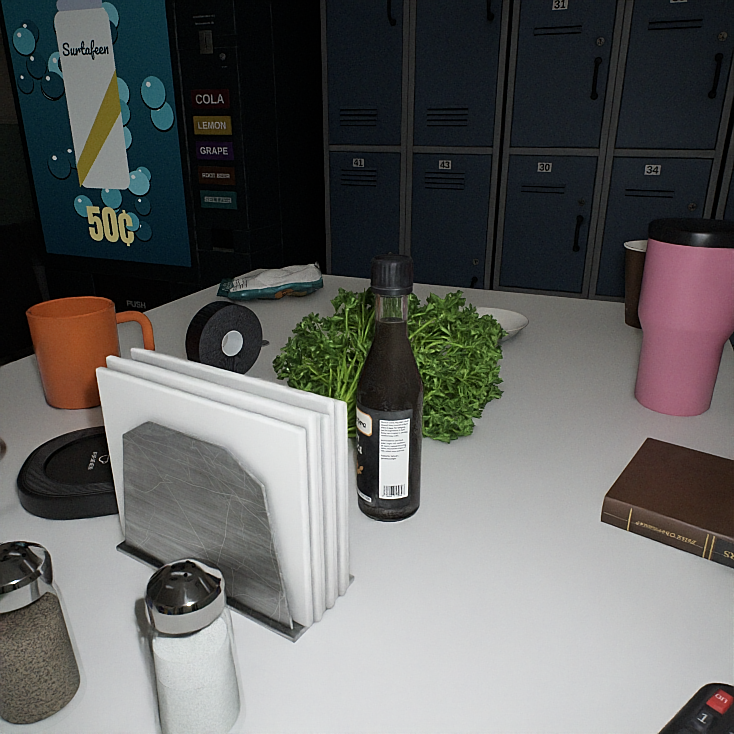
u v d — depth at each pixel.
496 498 0.475
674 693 0.312
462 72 1.898
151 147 1.984
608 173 1.839
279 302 0.993
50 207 2.225
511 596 0.376
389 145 2.084
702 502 0.431
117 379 0.372
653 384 0.609
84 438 0.523
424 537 0.430
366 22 1.955
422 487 0.489
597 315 0.926
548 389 0.669
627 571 0.397
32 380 0.692
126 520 0.405
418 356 0.524
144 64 1.896
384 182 2.102
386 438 0.419
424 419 0.563
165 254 2.102
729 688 0.295
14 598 0.270
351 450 0.544
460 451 0.543
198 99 1.861
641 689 0.315
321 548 0.341
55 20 1.964
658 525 0.419
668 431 0.578
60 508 0.441
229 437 0.333
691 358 0.582
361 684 0.317
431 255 2.124
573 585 0.385
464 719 0.299
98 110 2.013
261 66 1.897
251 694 0.312
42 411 0.618
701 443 0.556
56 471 0.477
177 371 0.378
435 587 0.384
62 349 0.593
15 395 0.654
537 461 0.527
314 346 0.566
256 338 0.706
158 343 0.808
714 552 0.401
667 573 0.396
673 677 0.322
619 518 0.434
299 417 0.309
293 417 0.311
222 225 1.981
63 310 0.649
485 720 0.298
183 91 1.878
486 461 0.527
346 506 0.356
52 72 2.032
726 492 0.442
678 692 0.313
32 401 0.640
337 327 0.629
